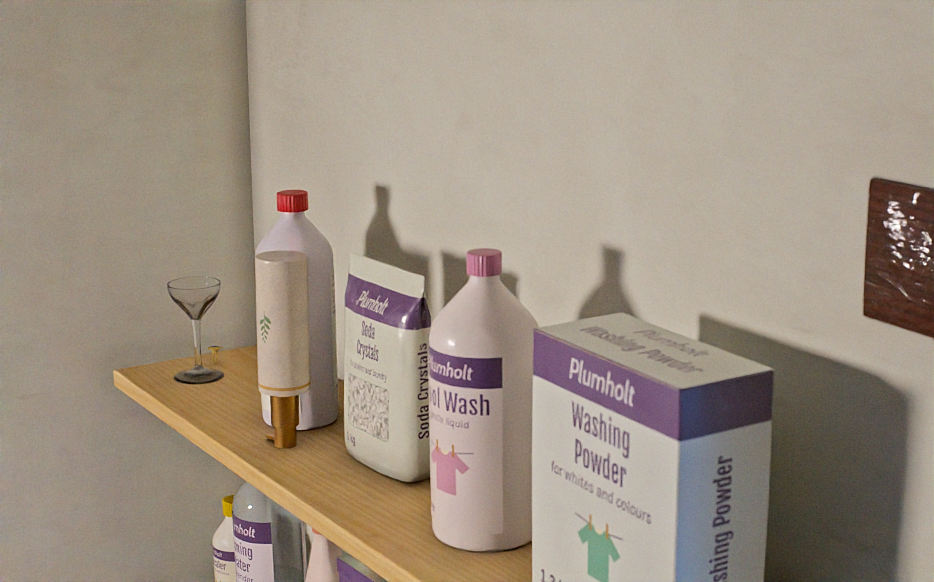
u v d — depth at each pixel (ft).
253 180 6.730
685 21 4.252
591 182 4.720
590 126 4.683
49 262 6.312
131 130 6.390
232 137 6.651
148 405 6.118
